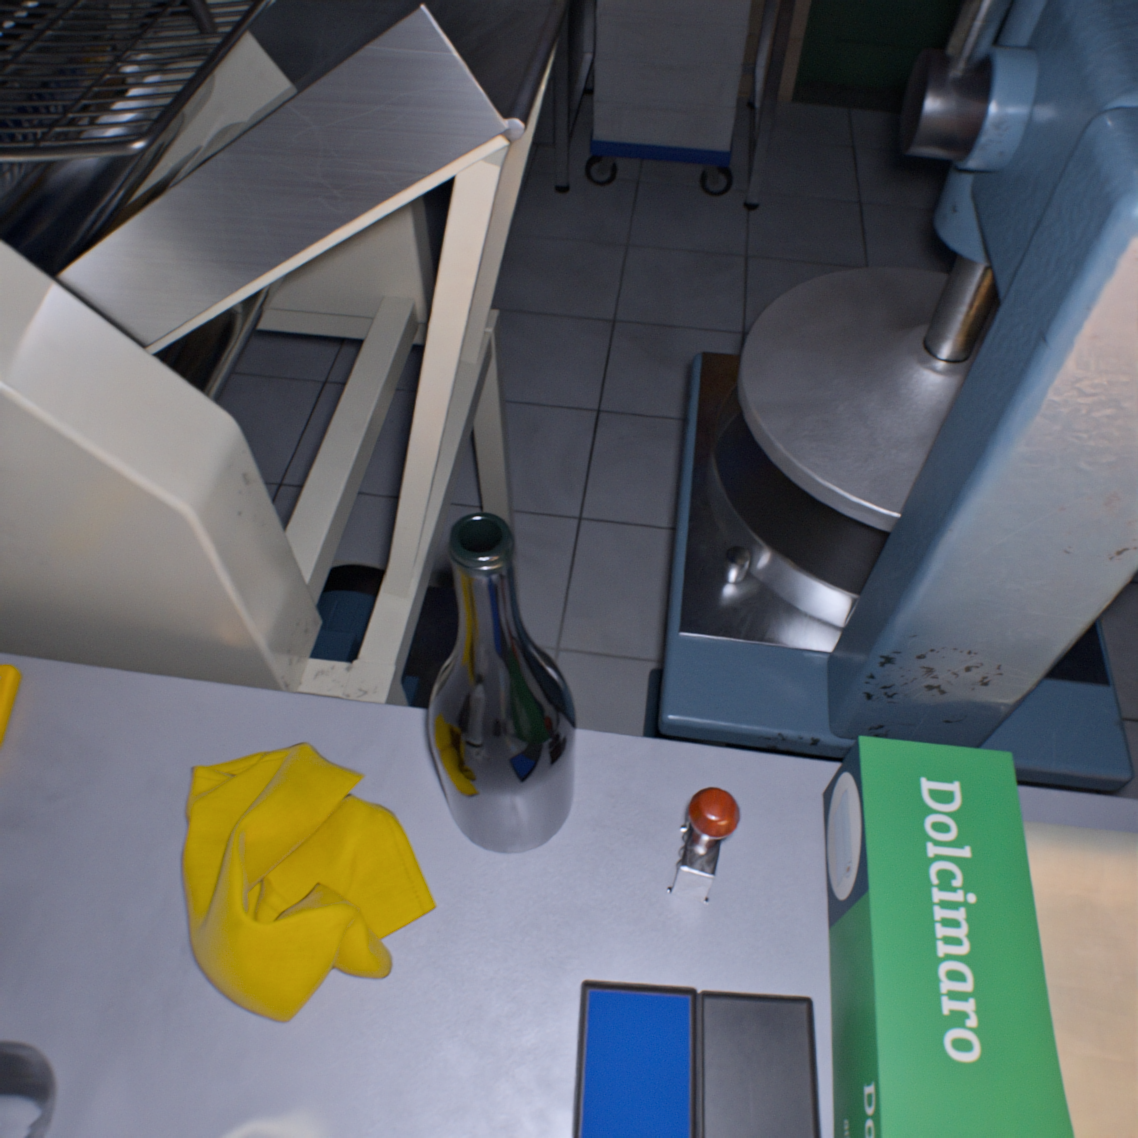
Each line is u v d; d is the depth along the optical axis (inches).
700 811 19.80
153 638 28.09
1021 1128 16.78
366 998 21.45
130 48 21.28
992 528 20.32
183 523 22.53
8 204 23.86
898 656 25.27
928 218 103.05
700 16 86.63
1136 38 16.51
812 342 32.05
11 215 23.87
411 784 24.60
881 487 28.29
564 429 82.19
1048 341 16.30
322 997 21.44
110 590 25.91
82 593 26.30
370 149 17.18
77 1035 20.80
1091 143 15.20
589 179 104.72
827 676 31.65
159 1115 19.88
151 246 19.75
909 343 30.20
